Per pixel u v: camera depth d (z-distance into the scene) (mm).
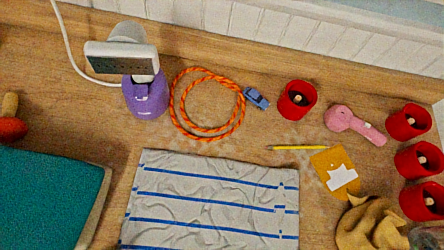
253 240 558
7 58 635
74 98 623
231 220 567
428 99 794
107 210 537
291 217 578
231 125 668
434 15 557
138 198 550
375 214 578
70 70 652
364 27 581
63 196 453
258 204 592
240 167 618
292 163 654
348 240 548
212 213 566
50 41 675
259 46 665
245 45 660
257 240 560
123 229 525
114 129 610
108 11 627
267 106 698
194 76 709
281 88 744
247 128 672
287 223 573
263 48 665
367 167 687
